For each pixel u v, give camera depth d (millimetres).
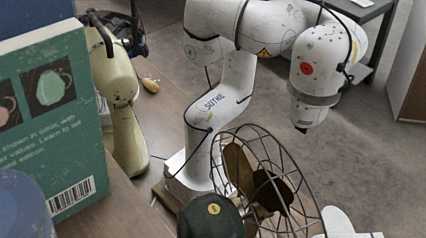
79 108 478
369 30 3312
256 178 683
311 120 651
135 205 571
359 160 2286
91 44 1015
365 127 2481
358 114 2568
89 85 470
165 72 2933
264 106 2638
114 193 587
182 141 1219
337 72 585
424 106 2426
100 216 559
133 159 1089
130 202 575
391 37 3228
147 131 1254
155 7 3681
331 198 2099
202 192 977
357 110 2596
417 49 2289
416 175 2191
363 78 2586
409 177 2183
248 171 757
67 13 522
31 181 363
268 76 2877
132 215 560
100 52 983
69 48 430
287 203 655
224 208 673
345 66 575
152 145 1209
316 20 655
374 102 2651
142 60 1541
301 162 2283
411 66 2353
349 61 589
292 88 638
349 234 967
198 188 980
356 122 2515
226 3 686
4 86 407
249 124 745
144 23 3468
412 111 2465
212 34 761
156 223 549
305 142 2396
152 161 1163
